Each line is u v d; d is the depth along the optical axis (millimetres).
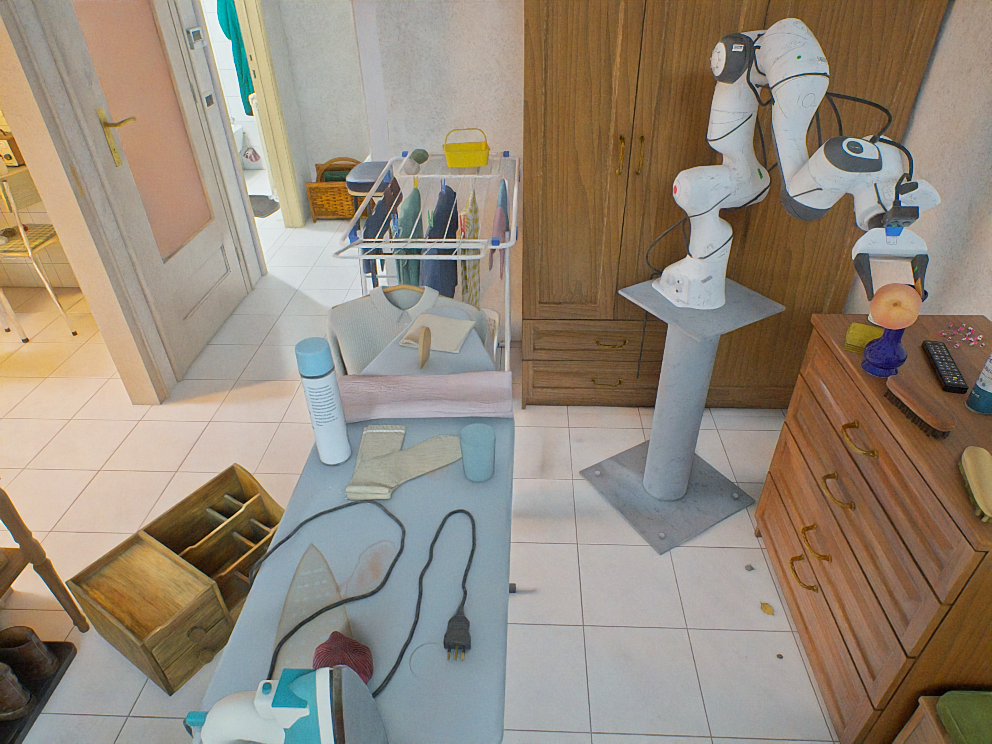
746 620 1858
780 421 2610
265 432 2594
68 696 1696
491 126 2571
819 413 1620
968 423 1272
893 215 1084
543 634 1829
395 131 2597
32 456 2491
